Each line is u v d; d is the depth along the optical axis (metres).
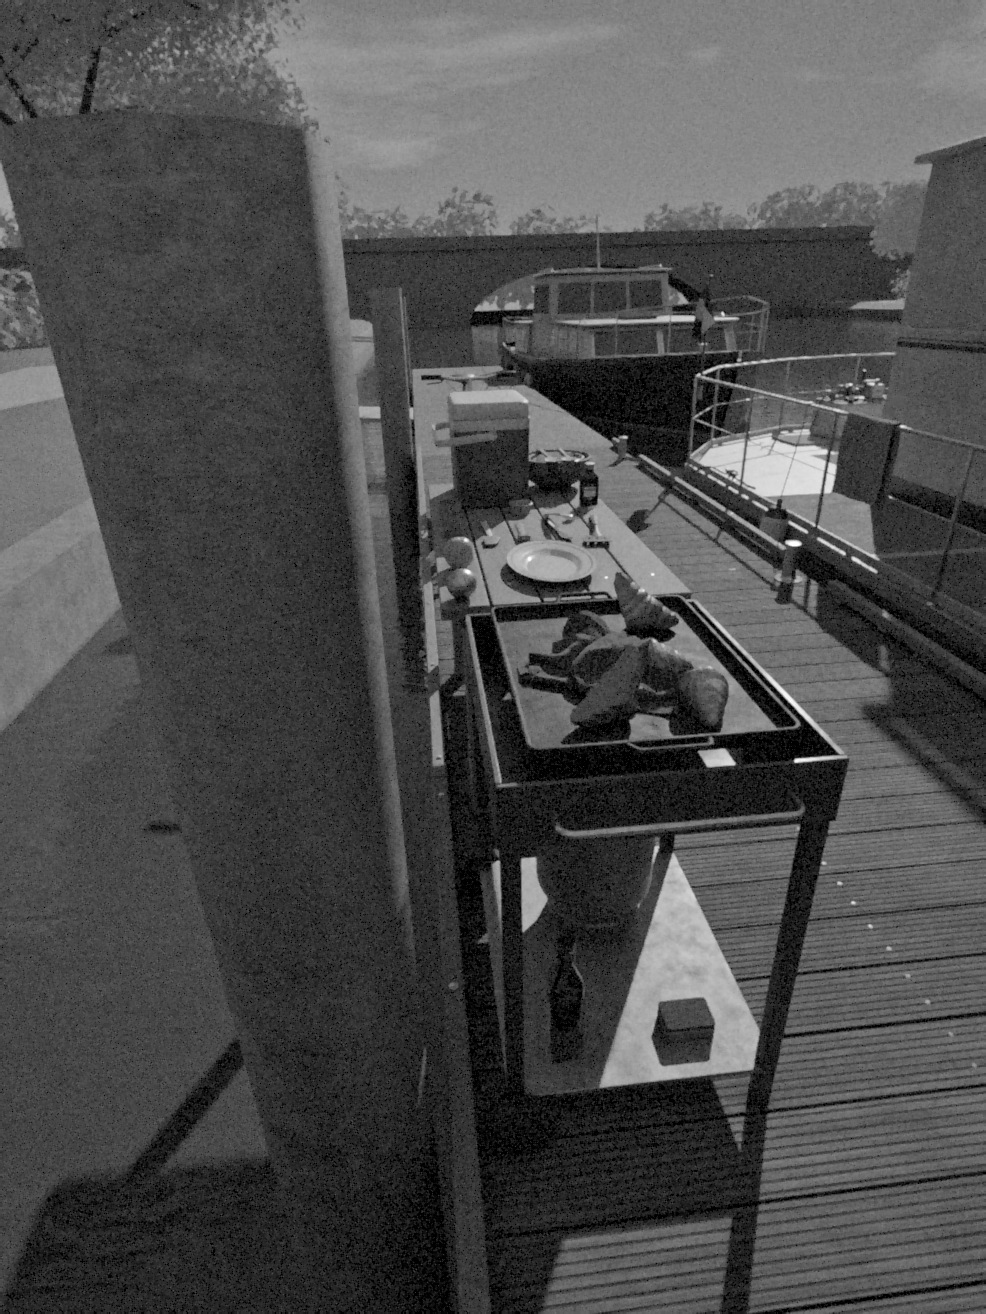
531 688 1.219
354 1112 1.068
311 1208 1.168
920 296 4.878
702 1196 1.239
